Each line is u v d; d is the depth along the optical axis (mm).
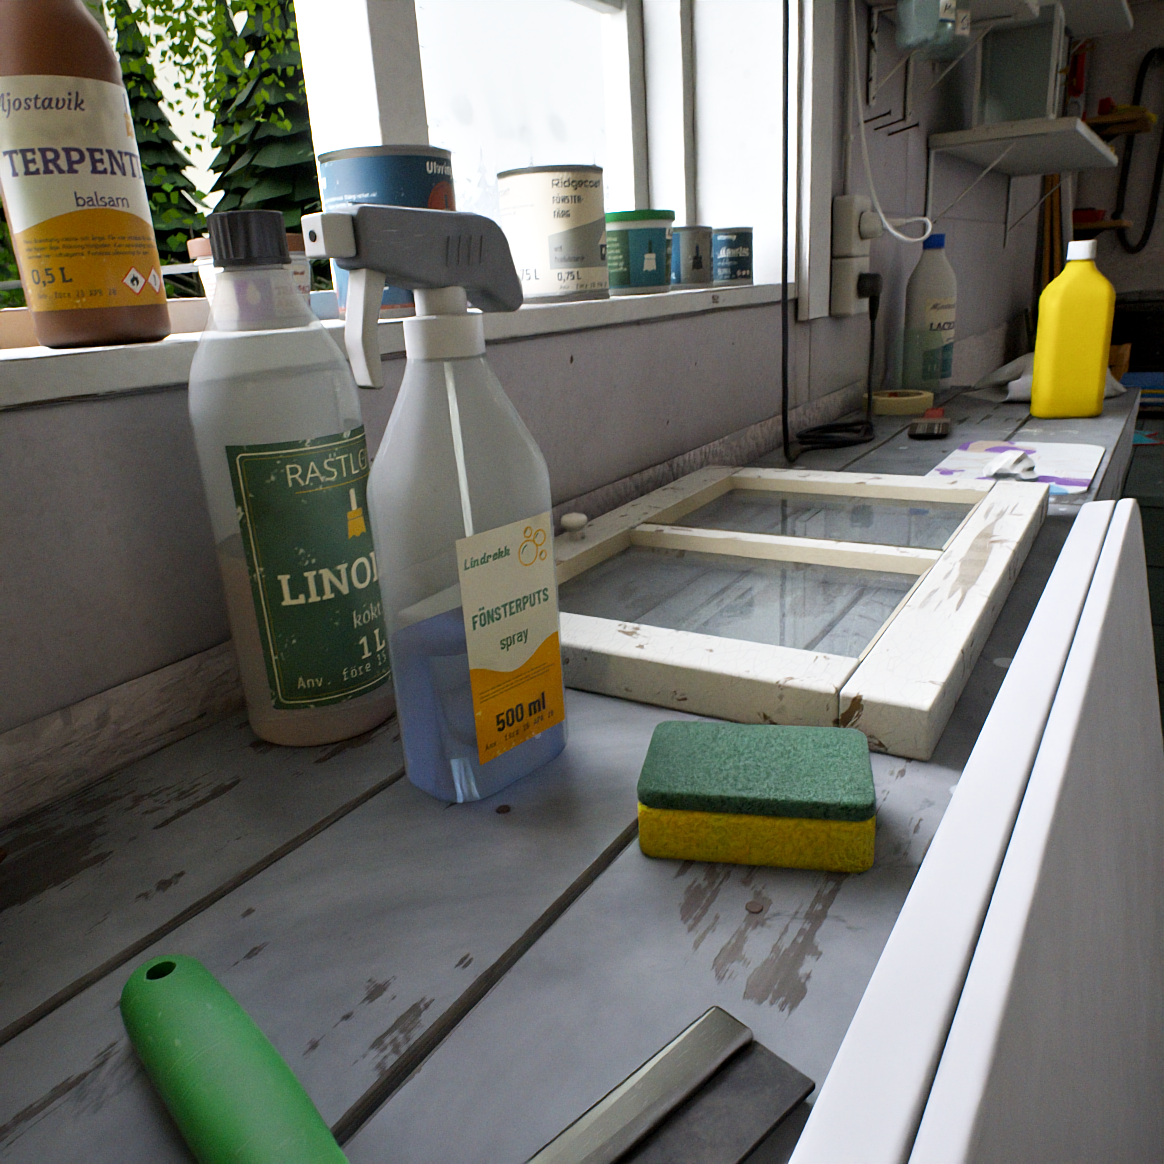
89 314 482
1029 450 1101
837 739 399
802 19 1135
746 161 1213
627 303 867
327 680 477
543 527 422
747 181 1220
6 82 446
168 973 306
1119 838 495
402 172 646
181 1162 257
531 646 429
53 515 444
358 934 344
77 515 454
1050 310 1265
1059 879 330
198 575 515
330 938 343
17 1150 264
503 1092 273
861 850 356
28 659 442
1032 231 2911
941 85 1754
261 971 329
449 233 375
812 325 1309
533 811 418
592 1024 296
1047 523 810
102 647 473
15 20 441
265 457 437
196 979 294
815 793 359
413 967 326
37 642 444
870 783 364
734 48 1179
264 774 465
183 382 491
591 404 840
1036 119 1657
